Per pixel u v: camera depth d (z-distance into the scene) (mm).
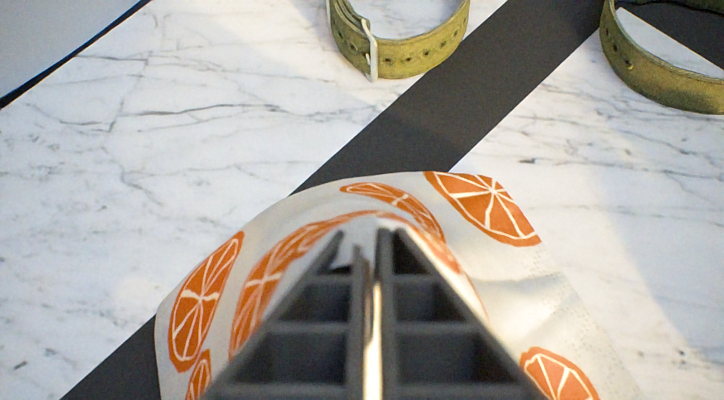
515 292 283
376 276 154
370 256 137
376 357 166
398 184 288
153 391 287
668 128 327
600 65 343
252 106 342
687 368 282
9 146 339
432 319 131
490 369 109
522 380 101
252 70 351
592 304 294
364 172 324
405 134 332
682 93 323
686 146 323
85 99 348
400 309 130
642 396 277
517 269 291
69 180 330
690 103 326
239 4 368
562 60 345
